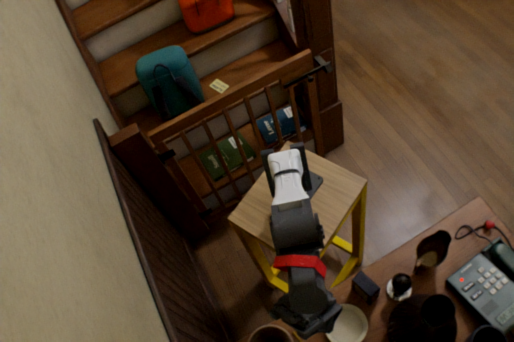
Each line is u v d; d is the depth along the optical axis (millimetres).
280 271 1960
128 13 1942
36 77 1023
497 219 1124
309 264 649
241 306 1907
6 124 709
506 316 929
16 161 681
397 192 2048
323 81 1821
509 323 916
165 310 1035
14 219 578
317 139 2001
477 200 1167
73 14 2029
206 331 1390
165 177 1666
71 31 1831
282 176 791
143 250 1144
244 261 2021
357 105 2372
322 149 2086
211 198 2118
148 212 1528
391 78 2426
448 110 2234
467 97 2253
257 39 2144
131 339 770
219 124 2116
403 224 1956
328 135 2132
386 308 1068
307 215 675
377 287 1016
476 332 898
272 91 2117
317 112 1847
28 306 497
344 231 2000
